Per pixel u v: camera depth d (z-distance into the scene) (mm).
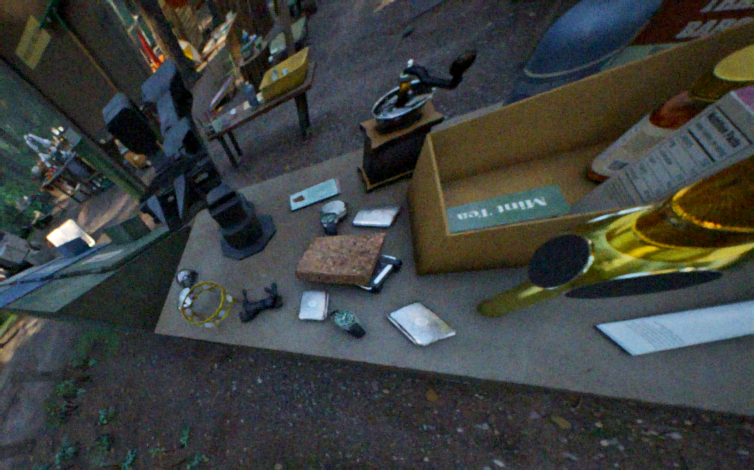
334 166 566
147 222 3257
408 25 1994
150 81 404
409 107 337
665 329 228
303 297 451
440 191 288
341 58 2325
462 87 1485
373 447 1018
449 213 317
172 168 277
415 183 382
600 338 255
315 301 432
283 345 451
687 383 219
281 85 1714
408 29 1915
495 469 819
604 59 262
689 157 187
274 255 555
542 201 269
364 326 387
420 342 327
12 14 1514
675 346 224
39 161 6331
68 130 4776
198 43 5752
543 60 280
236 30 3611
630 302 254
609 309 260
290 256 528
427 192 327
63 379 2743
